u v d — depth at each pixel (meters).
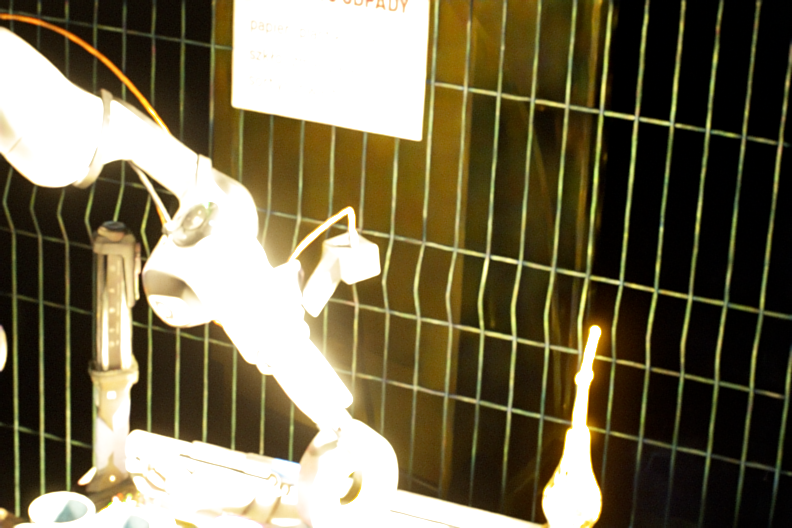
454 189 3.583
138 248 2.190
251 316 2.068
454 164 3.569
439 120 3.596
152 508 2.220
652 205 6.198
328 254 2.159
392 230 2.445
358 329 3.842
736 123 7.286
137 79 7.249
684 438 4.466
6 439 4.196
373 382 3.844
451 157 3.597
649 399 4.672
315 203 3.869
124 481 2.270
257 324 2.073
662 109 7.404
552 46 3.693
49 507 2.123
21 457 4.117
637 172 6.548
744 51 8.514
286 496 2.357
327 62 2.403
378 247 3.778
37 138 2.023
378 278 3.797
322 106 2.422
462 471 3.768
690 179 6.516
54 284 5.122
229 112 3.956
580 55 3.803
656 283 2.326
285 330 2.091
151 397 4.468
